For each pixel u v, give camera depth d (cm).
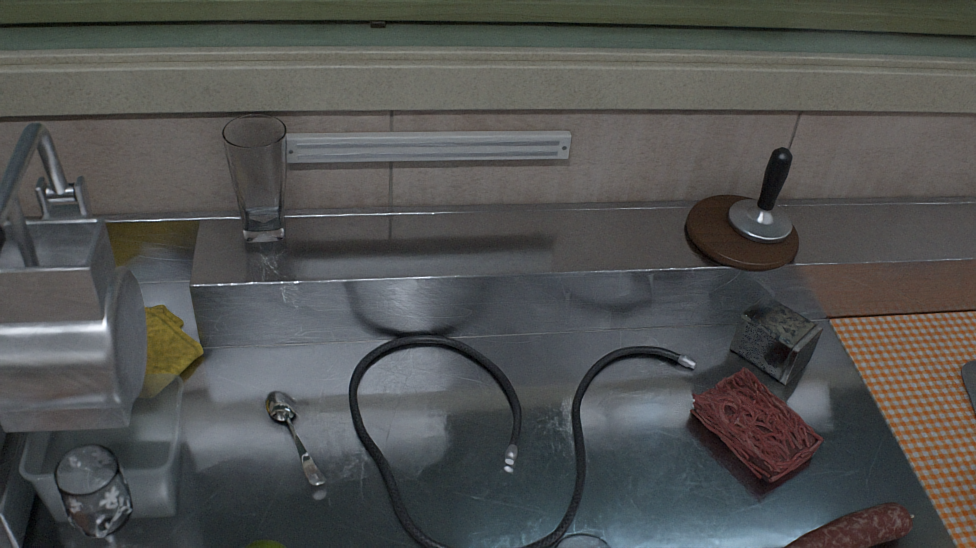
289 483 110.9
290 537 105.2
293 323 126.0
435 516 109.2
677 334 136.8
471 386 125.6
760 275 133.2
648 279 130.3
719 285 133.3
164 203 129.4
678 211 140.4
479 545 106.6
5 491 94.2
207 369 123.7
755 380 126.0
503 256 128.6
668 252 132.4
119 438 113.6
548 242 131.8
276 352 127.2
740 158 139.3
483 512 110.2
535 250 130.2
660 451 119.6
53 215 95.6
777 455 115.8
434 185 134.4
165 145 123.0
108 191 126.5
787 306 138.7
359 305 125.5
